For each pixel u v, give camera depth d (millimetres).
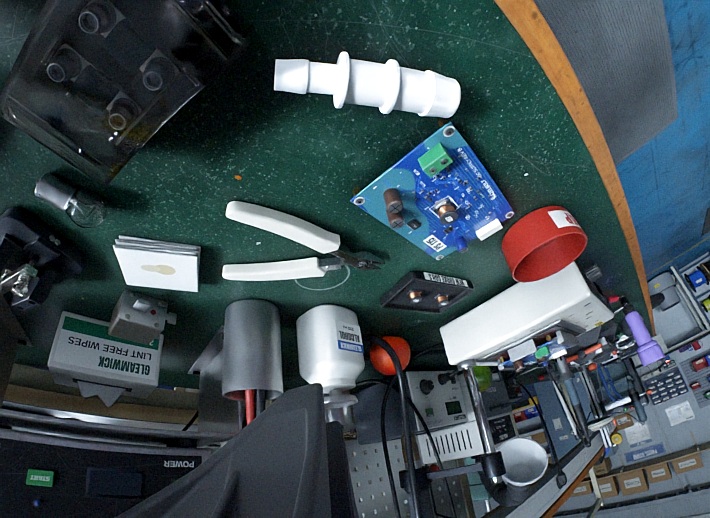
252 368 247
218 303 286
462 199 198
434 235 227
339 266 242
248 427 81
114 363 273
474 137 168
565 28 713
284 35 111
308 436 72
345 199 198
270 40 112
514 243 240
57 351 236
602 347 532
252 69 121
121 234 190
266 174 173
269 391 284
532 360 381
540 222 222
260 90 130
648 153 1183
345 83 112
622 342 1009
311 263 238
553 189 213
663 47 723
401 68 118
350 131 157
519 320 308
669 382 2573
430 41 120
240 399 274
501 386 739
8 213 141
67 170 139
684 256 2494
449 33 117
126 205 170
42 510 151
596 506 1206
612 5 632
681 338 2670
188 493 63
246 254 231
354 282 287
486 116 156
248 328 267
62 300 244
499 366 368
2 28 74
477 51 124
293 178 178
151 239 199
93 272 218
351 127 155
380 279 289
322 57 122
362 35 115
